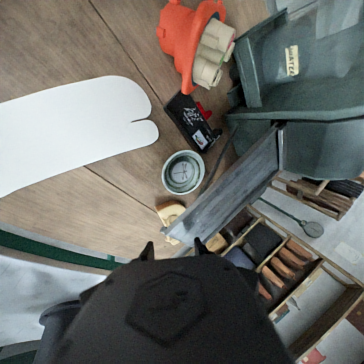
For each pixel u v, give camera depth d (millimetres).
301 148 148
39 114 116
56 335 183
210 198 157
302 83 149
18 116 107
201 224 176
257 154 160
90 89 128
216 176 304
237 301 53
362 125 90
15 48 86
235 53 137
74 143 146
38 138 125
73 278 208
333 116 100
